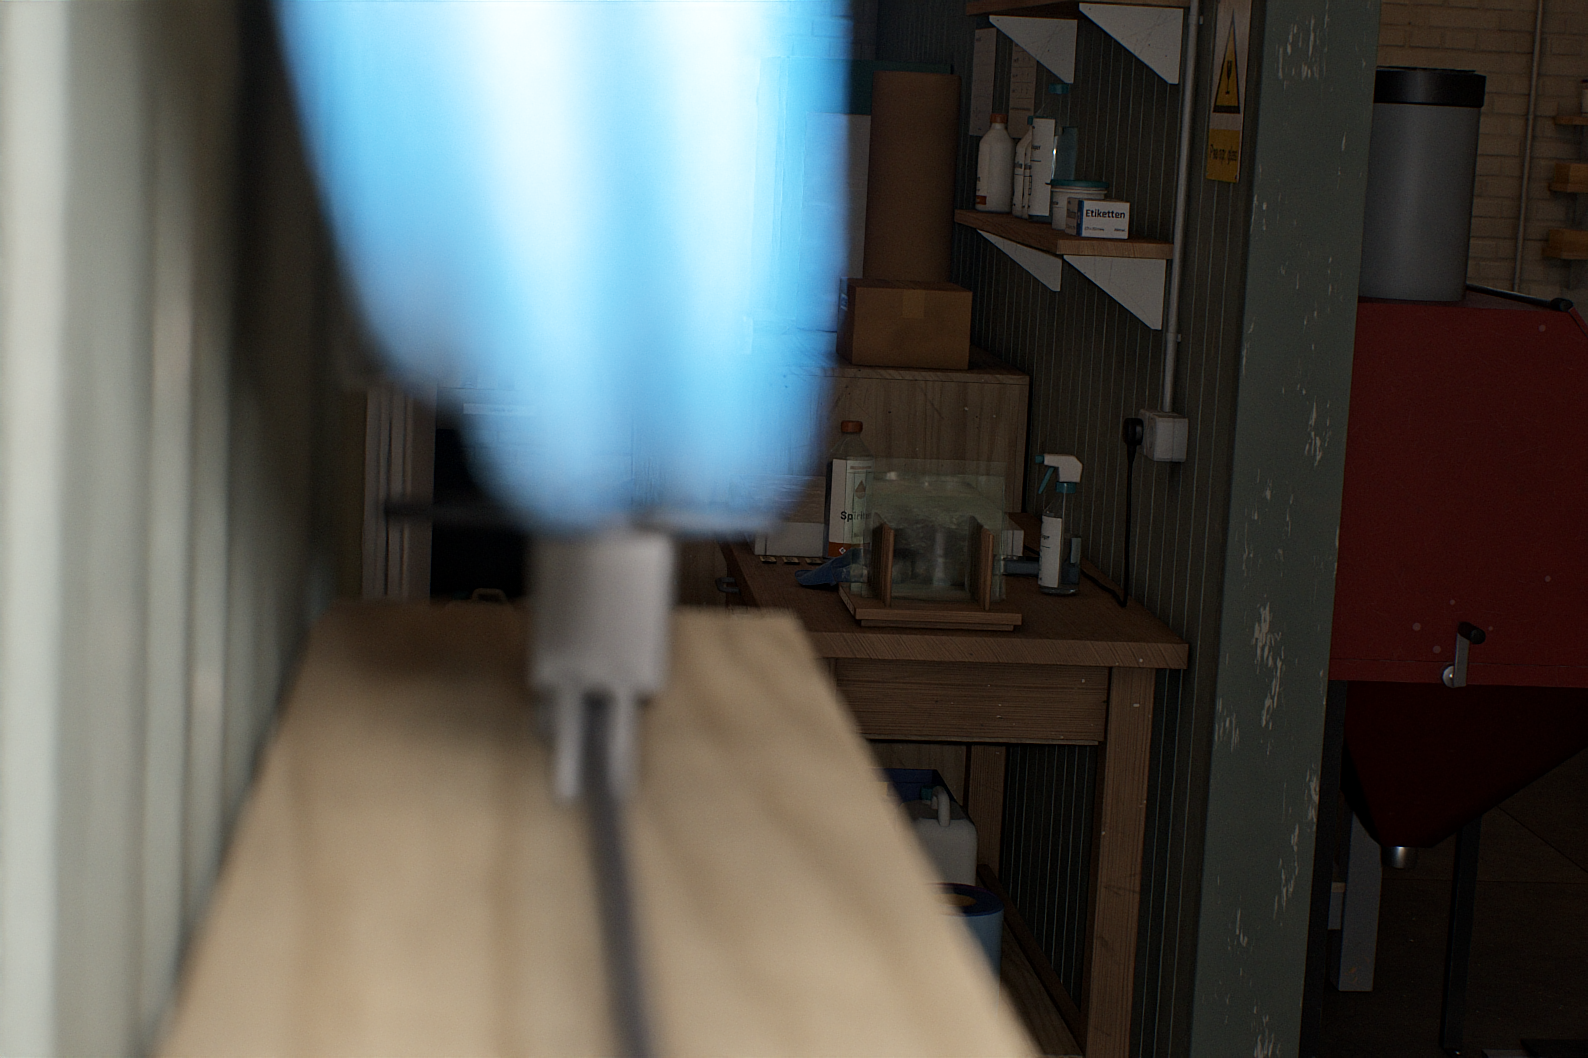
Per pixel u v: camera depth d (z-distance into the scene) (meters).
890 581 4.544
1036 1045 4.709
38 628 0.450
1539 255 9.011
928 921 0.746
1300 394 4.282
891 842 0.824
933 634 4.502
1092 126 5.454
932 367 5.998
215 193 0.709
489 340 0.231
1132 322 5.050
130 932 0.591
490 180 0.204
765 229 0.211
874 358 5.984
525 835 0.811
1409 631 4.511
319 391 1.118
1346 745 4.724
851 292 6.032
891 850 0.815
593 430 0.241
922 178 6.413
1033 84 6.067
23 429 0.443
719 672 1.053
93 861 0.523
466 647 1.075
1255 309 4.257
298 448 1.031
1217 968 4.403
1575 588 4.526
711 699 1.005
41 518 0.449
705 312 0.217
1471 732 4.660
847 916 0.747
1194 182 4.633
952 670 4.564
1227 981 4.407
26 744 0.450
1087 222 4.817
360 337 0.749
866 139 6.720
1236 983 4.409
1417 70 4.528
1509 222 8.990
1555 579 4.520
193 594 0.690
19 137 0.420
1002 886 6.115
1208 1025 4.415
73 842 0.497
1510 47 8.908
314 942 0.702
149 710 0.610
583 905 0.745
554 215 0.206
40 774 0.457
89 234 0.489
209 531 0.733
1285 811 4.376
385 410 2.850
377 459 2.847
